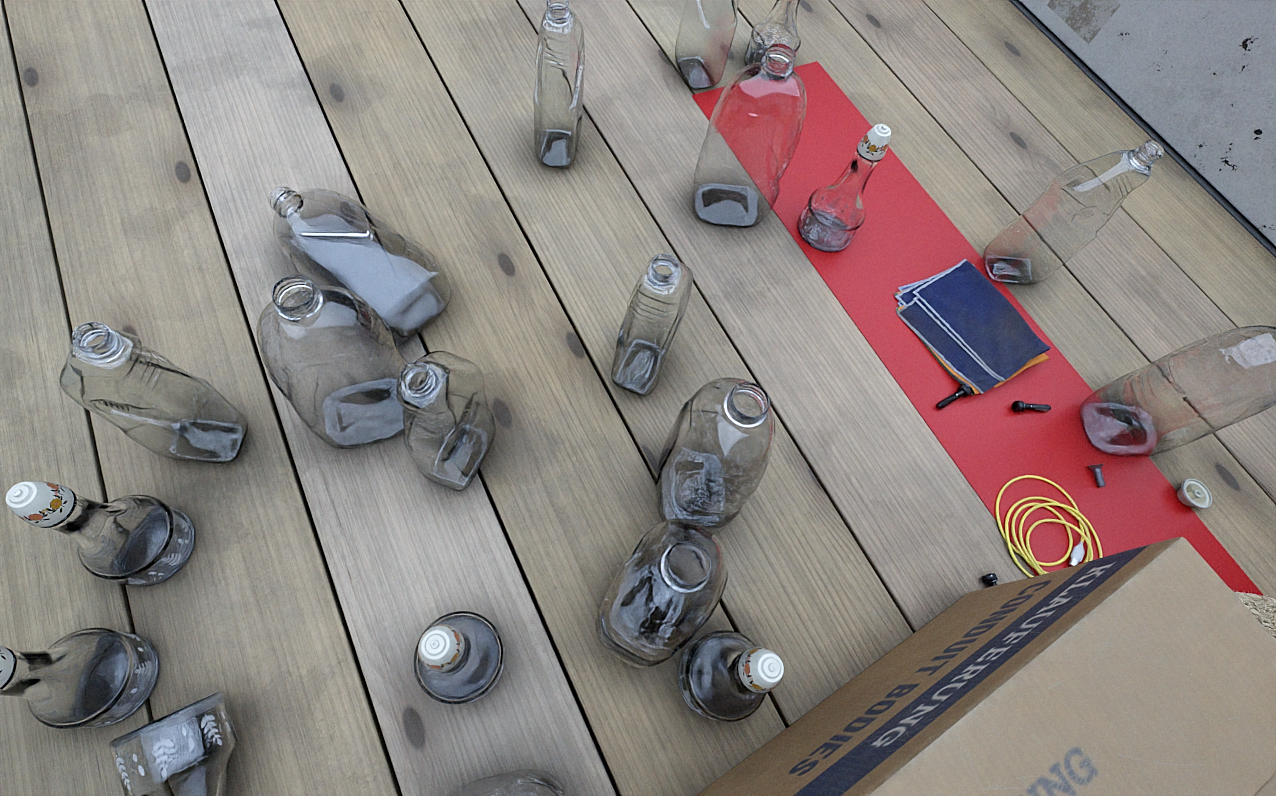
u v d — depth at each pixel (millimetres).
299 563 722
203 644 677
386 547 739
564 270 927
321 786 637
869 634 758
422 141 999
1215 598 503
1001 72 1233
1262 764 459
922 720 483
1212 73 1095
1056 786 437
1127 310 1014
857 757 492
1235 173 1117
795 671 731
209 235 887
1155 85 1173
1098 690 466
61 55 992
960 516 835
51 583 686
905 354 931
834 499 826
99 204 888
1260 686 480
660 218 988
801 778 525
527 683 696
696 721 699
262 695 664
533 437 815
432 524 756
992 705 451
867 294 969
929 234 1034
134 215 887
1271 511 890
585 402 843
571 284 918
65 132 932
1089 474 881
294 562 721
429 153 991
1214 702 472
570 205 978
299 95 1011
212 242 883
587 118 1059
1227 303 1046
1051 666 467
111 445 753
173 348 812
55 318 811
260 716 656
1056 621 510
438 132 1011
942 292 965
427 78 1057
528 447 809
